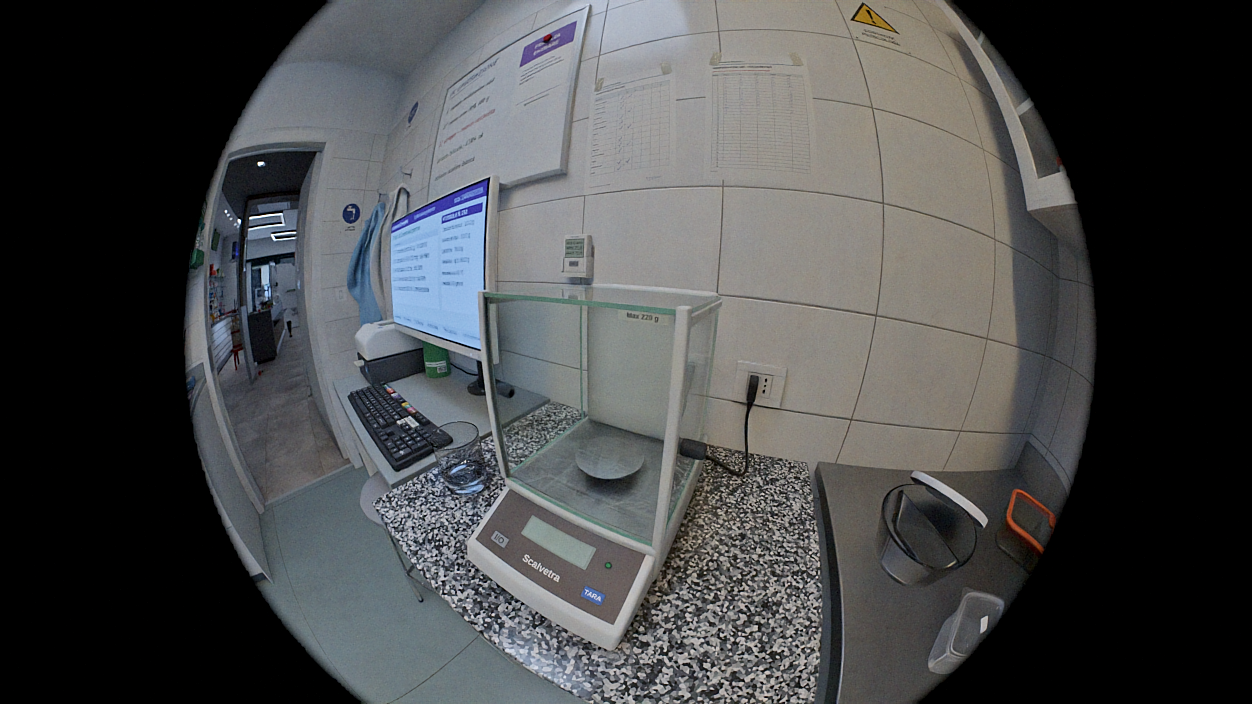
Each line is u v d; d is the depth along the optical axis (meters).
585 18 0.439
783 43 0.316
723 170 0.438
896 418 0.381
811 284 0.420
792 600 0.198
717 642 0.165
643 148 0.487
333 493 0.850
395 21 0.403
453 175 0.732
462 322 0.456
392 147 0.998
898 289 0.351
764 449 0.505
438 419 0.526
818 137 0.354
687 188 0.473
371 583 0.516
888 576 0.180
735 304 0.481
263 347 1.827
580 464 0.311
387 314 0.972
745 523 0.331
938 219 0.286
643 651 0.159
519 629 0.165
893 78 0.239
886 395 0.387
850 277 0.388
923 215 0.300
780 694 0.088
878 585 0.175
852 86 0.291
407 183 0.916
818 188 0.379
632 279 0.553
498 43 0.579
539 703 0.326
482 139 0.651
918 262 0.324
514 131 0.597
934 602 0.100
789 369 0.461
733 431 0.526
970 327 0.285
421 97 0.829
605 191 0.538
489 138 0.639
